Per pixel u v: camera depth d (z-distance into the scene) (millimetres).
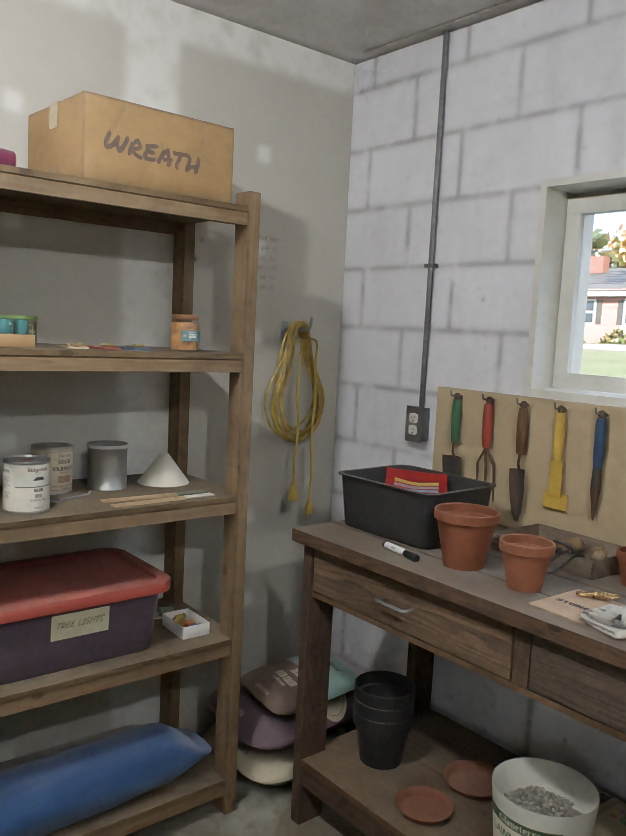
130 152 1856
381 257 2656
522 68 2196
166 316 2376
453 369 2426
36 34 2039
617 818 1882
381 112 2634
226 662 2203
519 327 2232
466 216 2367
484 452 2290
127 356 1880
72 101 1810
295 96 2581
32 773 1944
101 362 1843
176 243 2346
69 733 2336
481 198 2321
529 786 1869
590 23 2031
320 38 2499
